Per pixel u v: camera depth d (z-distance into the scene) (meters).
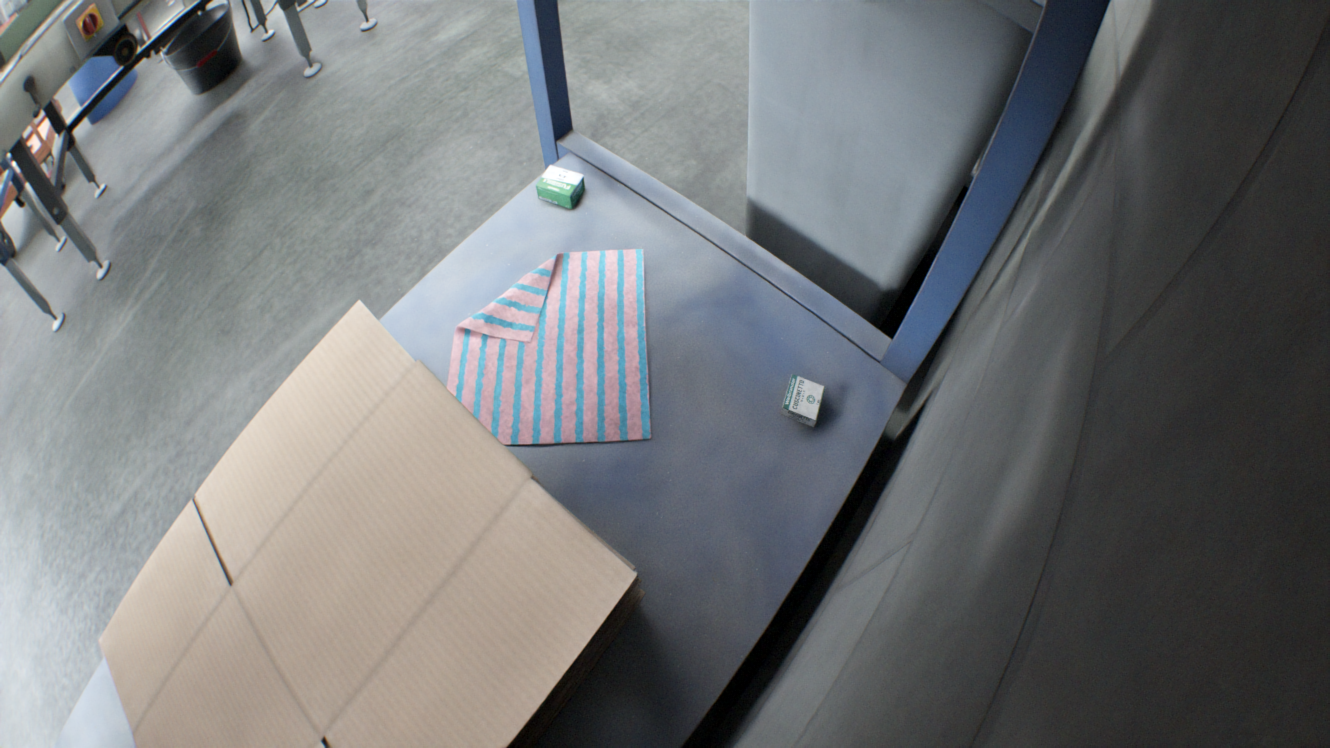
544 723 0.425
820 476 0.589
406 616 0.389
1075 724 0.078
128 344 0.912
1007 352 0.349
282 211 1.092
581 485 0.589
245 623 0.371
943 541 0.266
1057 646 0.105
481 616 0.393
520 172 1.106
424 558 0.415
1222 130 0.107
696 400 0.639
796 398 0.619
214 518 0.419
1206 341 0.093
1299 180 0.057
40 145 1.139
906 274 0.749
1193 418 0.088
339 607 0.389
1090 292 0.216
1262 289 0.070
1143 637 0.072
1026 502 0.182
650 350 0.673
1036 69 0.315
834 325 0.688
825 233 0.801
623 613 0.463
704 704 0.474
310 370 0.505
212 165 1.230
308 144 1.219
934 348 0.882
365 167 1.146
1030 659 0.114
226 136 1.300
